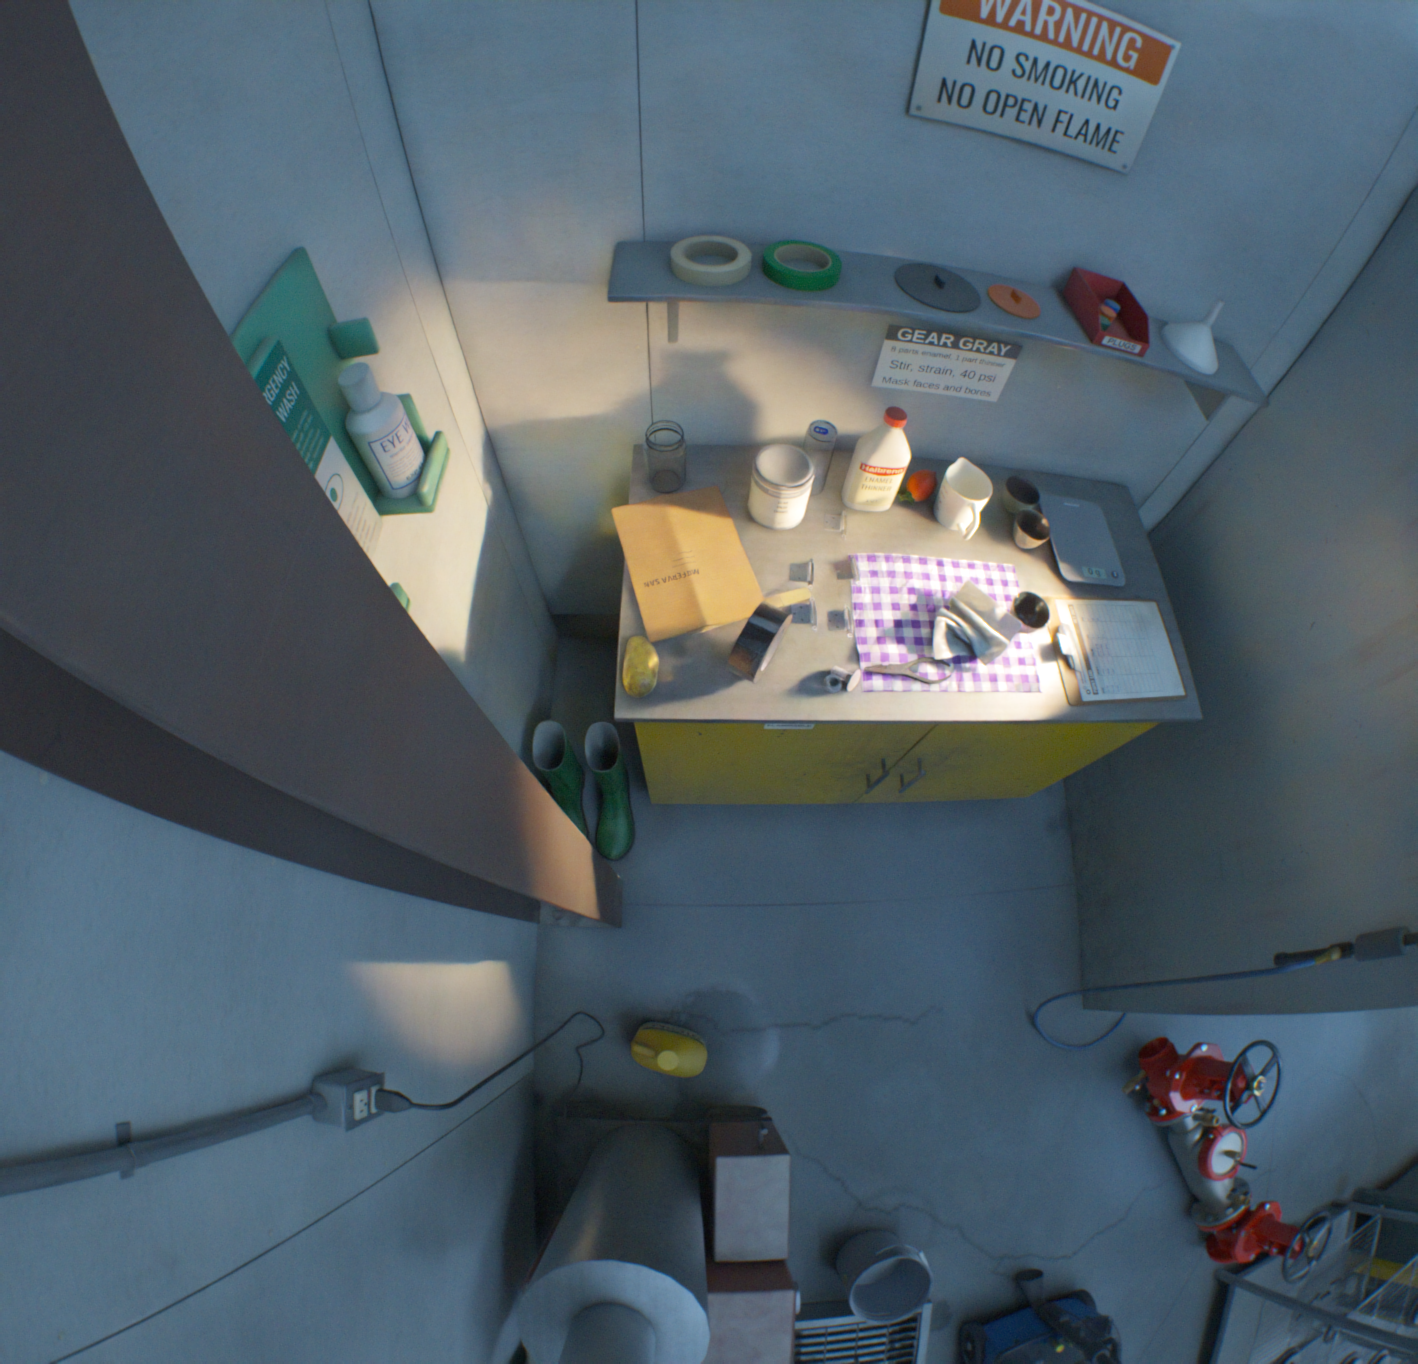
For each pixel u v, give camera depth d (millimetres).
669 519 1191
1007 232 774
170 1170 309
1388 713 706
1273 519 994
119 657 149
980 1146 1494
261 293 451
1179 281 772
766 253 786
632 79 593
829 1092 1581
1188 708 1069
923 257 846
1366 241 525
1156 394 1027
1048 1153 1467
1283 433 920
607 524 1552
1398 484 640
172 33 203
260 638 229
